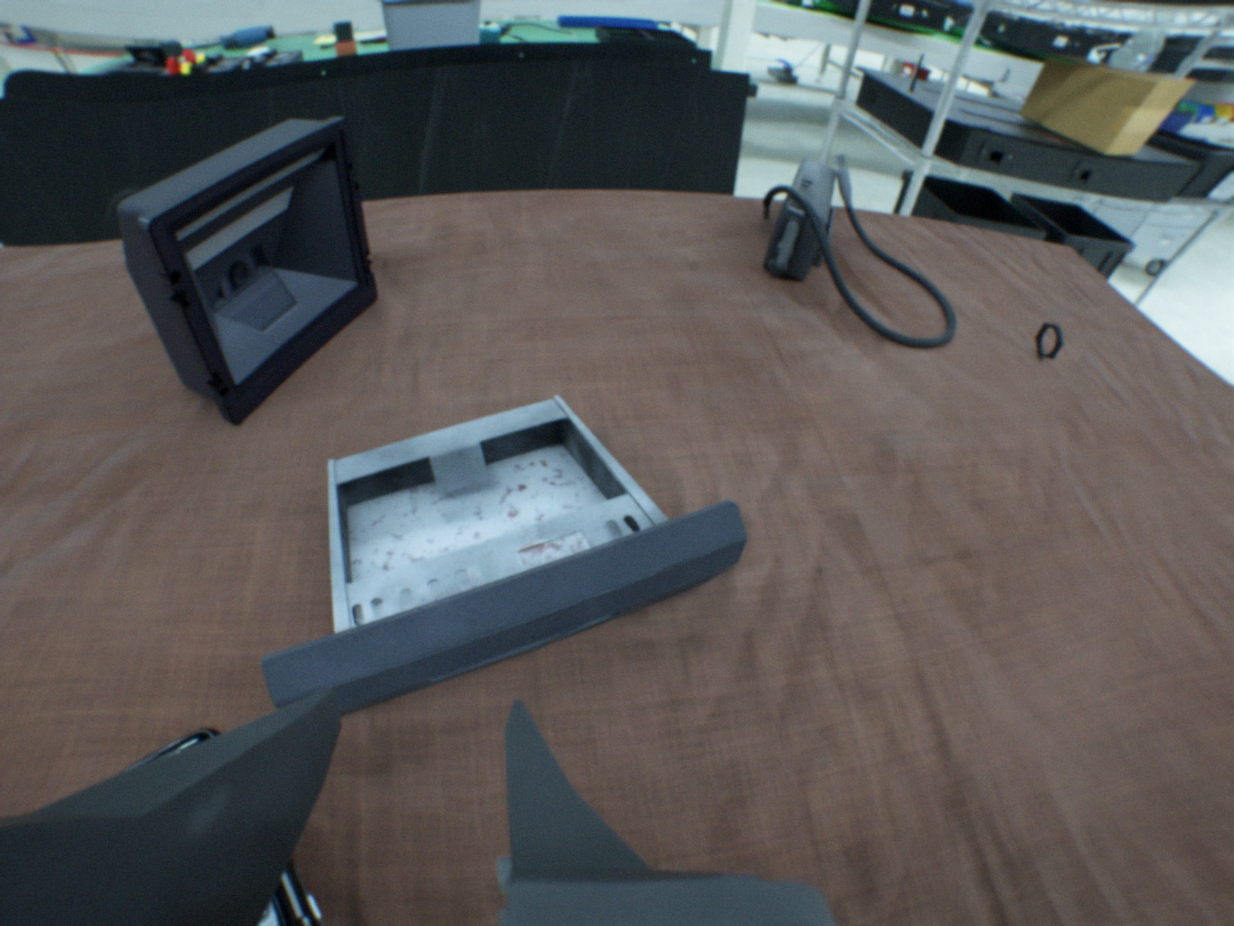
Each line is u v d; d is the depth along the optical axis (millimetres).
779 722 210
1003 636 237
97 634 199
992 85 2378
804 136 3074
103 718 179
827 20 2039
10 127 476
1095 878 171
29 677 184
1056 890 168
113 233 560
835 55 5567
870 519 275
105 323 333
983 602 249
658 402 314
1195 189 1354
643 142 660
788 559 258
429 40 715
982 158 1132
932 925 161
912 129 1180
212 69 736
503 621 195
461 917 158
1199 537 287
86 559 221
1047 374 377
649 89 614
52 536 226
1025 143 1110
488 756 195
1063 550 272
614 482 247
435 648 187
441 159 624
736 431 305
